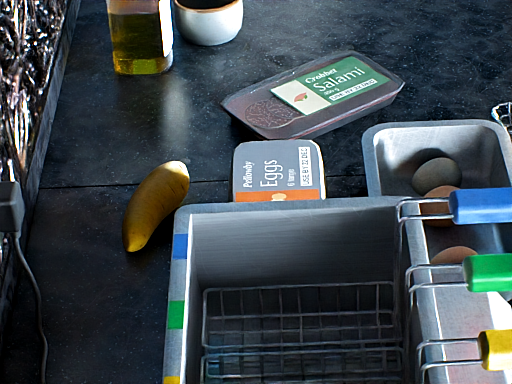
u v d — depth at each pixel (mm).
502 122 1508
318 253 1120
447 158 1422
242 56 1711
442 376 921
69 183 1497
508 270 953
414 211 1081
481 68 1657
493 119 1559
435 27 1750
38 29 1545
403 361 1032
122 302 1322
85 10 1842
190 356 1026
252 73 1674
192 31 1721
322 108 1556
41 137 1526
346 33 1747
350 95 1576
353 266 1128
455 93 1611
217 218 1098
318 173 1365
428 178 1407
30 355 1263
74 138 1573
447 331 1106
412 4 1806
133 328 1289
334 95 1578
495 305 1139
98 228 1425
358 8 1803
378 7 1803
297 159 1388
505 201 1022
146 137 1566
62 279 1356
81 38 1776
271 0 1836
